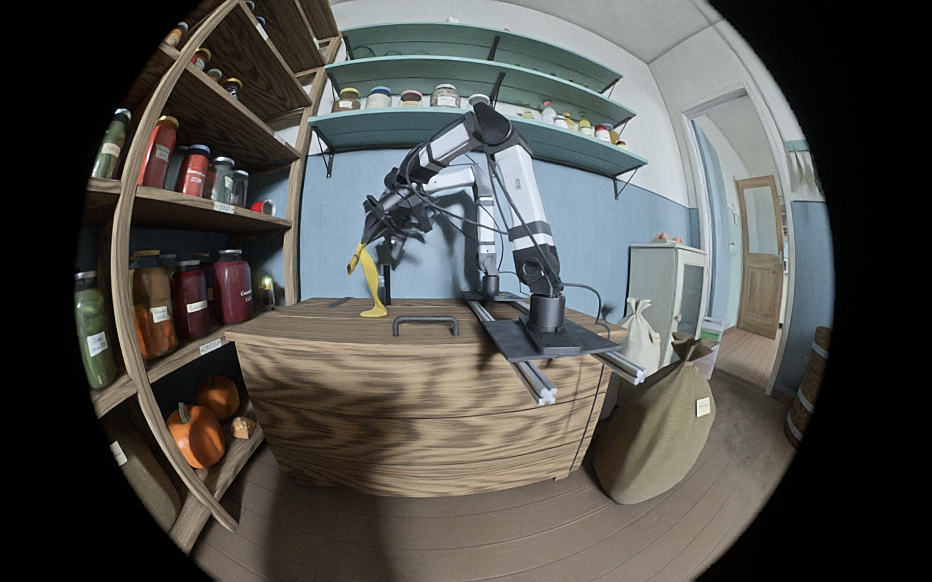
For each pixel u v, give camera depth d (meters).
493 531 0.389
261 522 0.246
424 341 0.437
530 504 0.474
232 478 0.281
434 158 0.504
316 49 0.585
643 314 1.001
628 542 0.217
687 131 0.962
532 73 0.701
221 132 0.397
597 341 0.340
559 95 0.821
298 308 0.657
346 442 0.446
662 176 1.121
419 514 0.452
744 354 0.903
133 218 0.153
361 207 0.949
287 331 0.431
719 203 1.055
